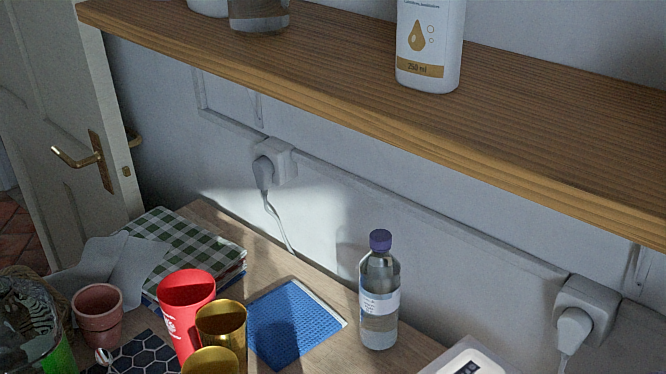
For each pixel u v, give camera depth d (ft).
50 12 3.879
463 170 1.704
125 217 4.362
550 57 2.189
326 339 3.228
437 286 3.163
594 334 2.409
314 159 3.362
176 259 3.553
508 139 1.693
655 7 1.877
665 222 1.361
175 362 3.112
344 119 1.956
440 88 1.936
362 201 3.288
